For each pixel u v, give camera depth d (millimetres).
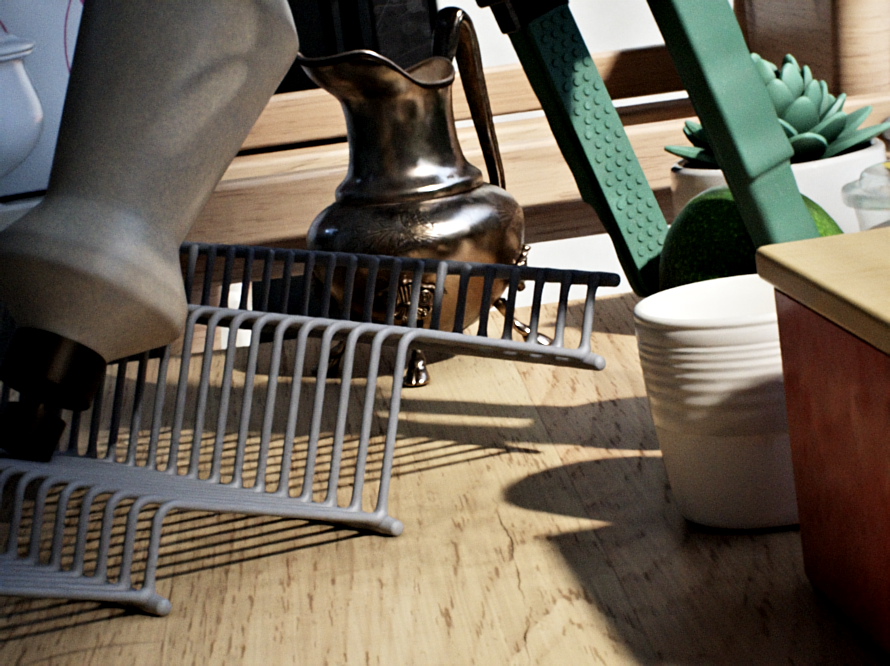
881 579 590
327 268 922
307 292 932
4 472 788
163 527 812
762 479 712
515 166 1165
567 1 827
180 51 836
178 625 705
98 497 862
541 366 975
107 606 732
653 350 718
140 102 833
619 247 835
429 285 966
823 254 632
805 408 635
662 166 1167
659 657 625
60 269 811
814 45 1278
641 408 886
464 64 1014
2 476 787
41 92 1335
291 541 775
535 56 822
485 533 755
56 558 756
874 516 587
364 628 680
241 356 1073
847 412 596
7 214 1137
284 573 742
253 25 846
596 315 1060
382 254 964
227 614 709
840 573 626
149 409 992
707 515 723
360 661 653
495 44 1776
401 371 767
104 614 725
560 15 823
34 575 738
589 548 726
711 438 712
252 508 737
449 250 964
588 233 1195
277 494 805
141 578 757
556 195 1168
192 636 693
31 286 819
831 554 632
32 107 1231
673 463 728
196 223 1165
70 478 772
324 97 1548
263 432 816
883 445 571
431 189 973
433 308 873
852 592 618
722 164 763
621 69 1551
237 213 1165
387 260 900
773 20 1401
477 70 1012
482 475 823
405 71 1014
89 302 816
